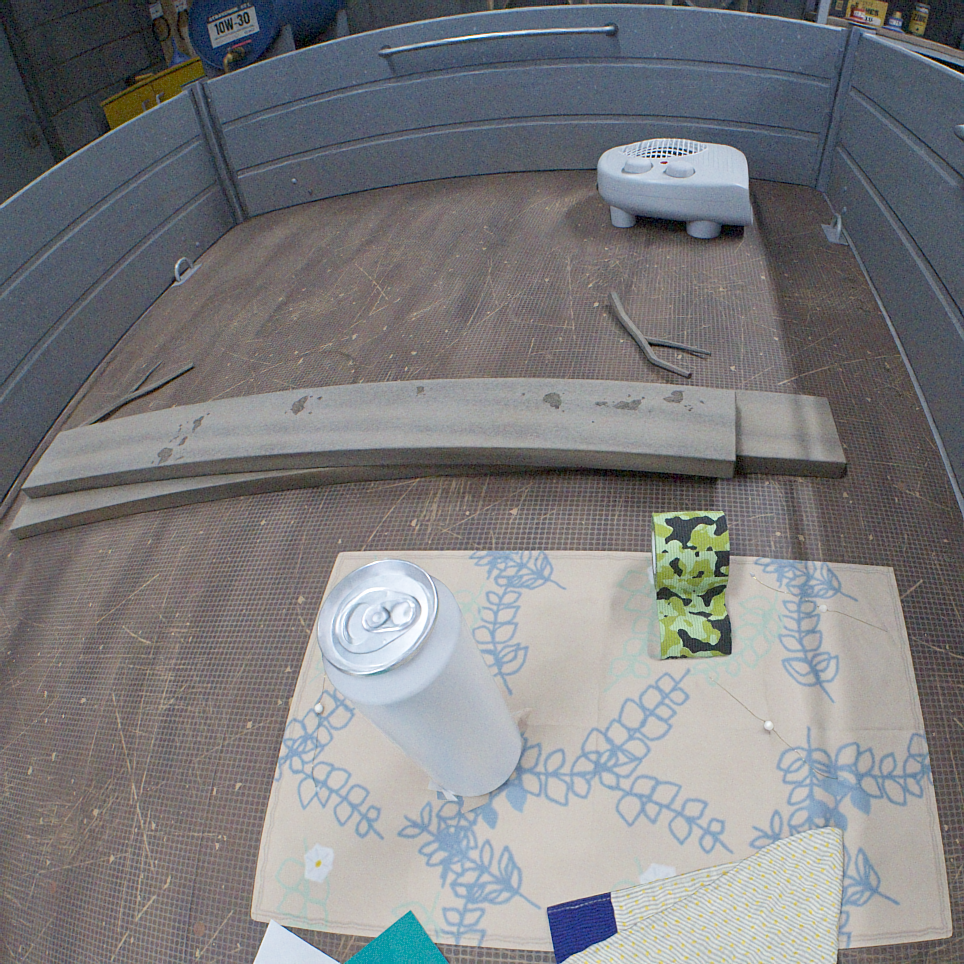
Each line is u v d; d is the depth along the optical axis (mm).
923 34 1408
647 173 626
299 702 366
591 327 580
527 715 375
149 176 495
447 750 275
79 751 323
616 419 450
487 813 349
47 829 290
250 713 359
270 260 668
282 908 305
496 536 442
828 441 494
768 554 457
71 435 420
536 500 461
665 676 402
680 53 644
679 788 369
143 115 413
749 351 581
